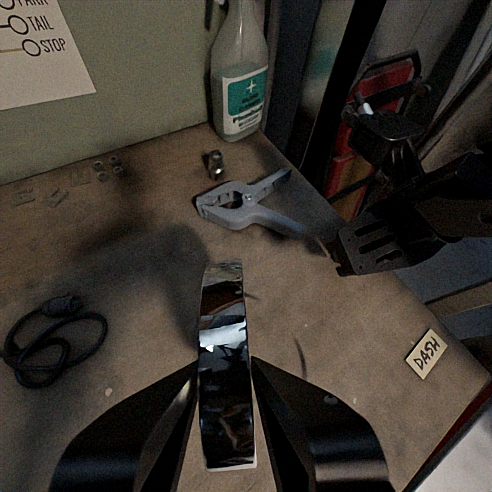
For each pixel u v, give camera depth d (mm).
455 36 867
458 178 143
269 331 275
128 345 259
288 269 318
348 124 687
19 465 204
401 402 244
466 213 140
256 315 283
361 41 430
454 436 347
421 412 241
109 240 327
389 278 319
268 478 209
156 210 359
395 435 230
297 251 334
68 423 221
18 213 342
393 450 224
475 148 260
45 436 215
